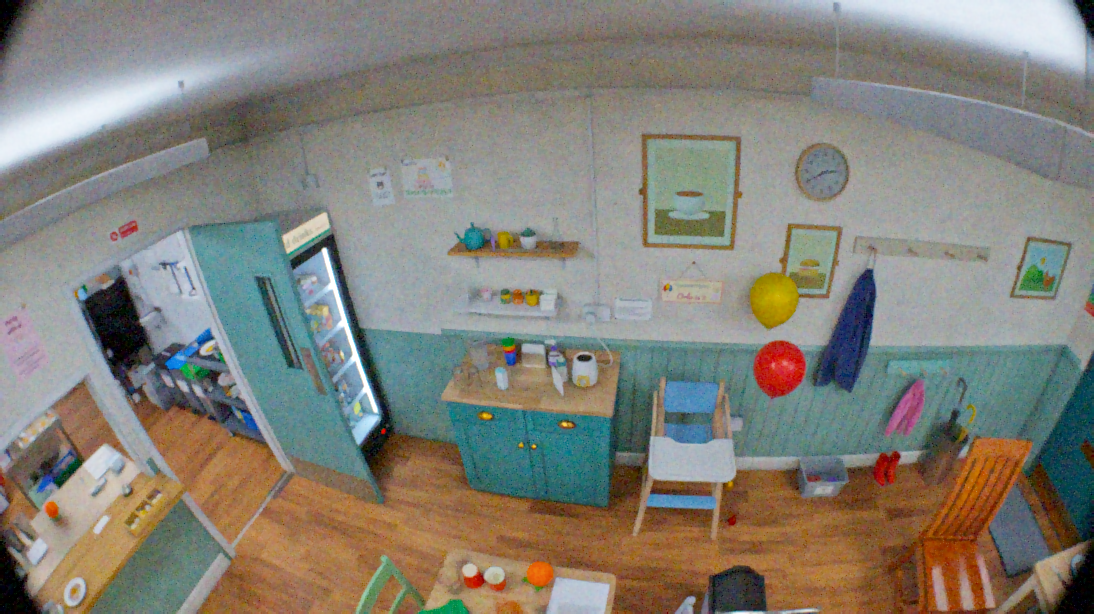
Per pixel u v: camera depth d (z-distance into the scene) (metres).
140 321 3.360
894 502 2.215
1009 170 1.495
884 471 2.442
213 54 0.599
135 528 1.367
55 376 1.220
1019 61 0.603
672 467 1.994
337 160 2.359
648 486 2.272
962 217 1.700
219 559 2.074
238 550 2.260
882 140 1.680
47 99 0.349
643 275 2.293
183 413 3.529
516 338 2.628
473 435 2.502
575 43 1.787
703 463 1.989
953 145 1.565
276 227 1.842
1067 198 1.394
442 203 2.349
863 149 1.728
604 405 2.227
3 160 0.510
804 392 2.397
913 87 1.517
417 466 3.044
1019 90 1.237
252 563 2.188
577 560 2.307
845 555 1.996
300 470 2.857
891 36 0.846
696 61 1.757
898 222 1.827
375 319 2.837
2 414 0.896
